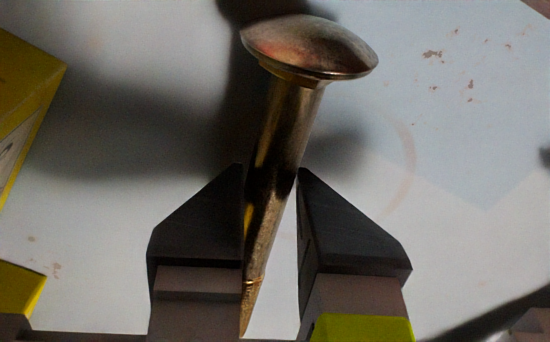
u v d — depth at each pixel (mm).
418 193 191
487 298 225
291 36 124
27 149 178
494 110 169
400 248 134
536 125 172
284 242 208
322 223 142
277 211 169
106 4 151
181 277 121
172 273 122
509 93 165
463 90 165
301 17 133
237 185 159
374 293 124
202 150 181
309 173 174
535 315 124
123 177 189
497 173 184
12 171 176
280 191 162
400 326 111
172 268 123
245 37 128
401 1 148
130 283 225
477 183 187
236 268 125
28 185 192
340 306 120
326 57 122
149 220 202
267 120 147
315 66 120
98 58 161
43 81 146
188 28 154
